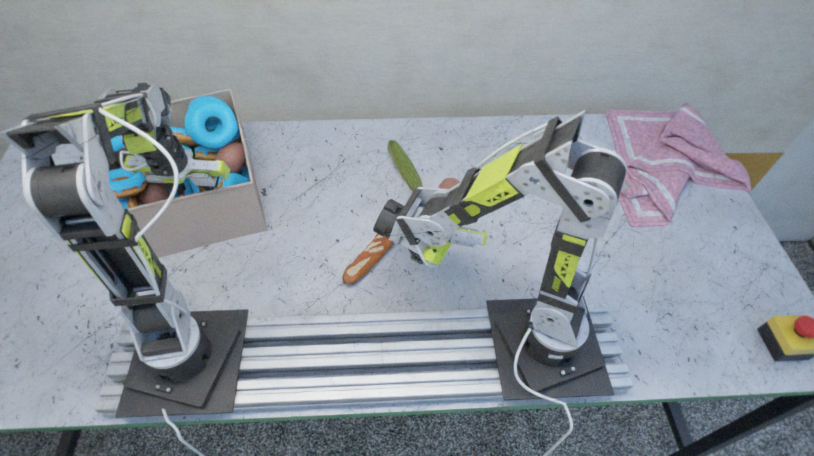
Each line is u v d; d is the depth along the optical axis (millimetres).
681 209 1117
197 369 796
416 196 751
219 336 846
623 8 1226
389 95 1416
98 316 934
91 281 980
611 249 1046
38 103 1399
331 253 1030
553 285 677
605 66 1360
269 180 1154
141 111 708
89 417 820
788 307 966
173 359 749
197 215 968
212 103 1007
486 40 1286
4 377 859
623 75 1385
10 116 1433
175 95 1393
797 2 1225
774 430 1606
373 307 954
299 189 1138
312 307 952
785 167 1710
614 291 983
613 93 1434
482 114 1482
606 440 1581
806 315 895
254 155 1204
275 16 1215
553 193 554
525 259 1027
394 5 1202
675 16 1247
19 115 1431
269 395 807
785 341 868
